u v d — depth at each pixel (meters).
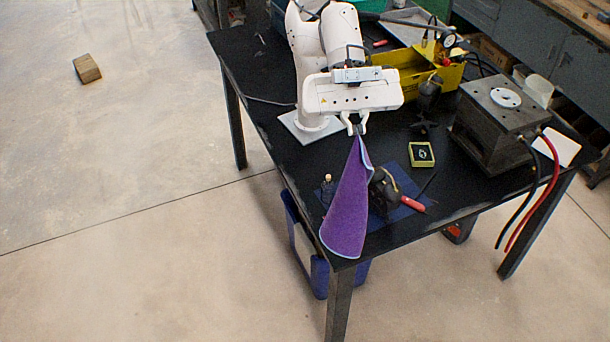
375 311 1.975
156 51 3.611
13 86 3.344
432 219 1.242
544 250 2.179
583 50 2.215
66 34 3.945
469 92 1.331
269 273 2.123
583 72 2.266
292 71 1.774
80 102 3.132
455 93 1.668
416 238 1.208
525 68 2.960
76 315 1.943
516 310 1.949
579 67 2.281
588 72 2.232
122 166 2.646
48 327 1.890
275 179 2.558
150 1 4.364
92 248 2.218
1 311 1.931
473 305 1.979
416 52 1.704
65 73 3.434
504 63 3.004
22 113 3.068
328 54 0.845
